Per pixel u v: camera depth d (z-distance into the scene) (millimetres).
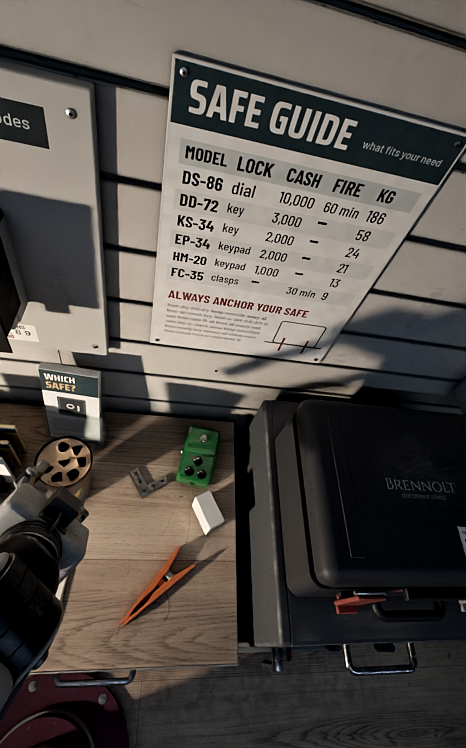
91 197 449
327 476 570
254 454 836
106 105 391
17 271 523
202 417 933
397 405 910
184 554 744
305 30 347
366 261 553
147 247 532
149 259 548
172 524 769
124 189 463
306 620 604
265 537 701
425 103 397
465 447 661
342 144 422
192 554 747
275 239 519
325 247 532
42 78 355
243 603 790
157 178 454
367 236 519
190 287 585
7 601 282
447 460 637
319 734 1330
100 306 593
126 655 639
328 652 1472
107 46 353
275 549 653
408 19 351
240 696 1338
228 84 374
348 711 1384
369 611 632
